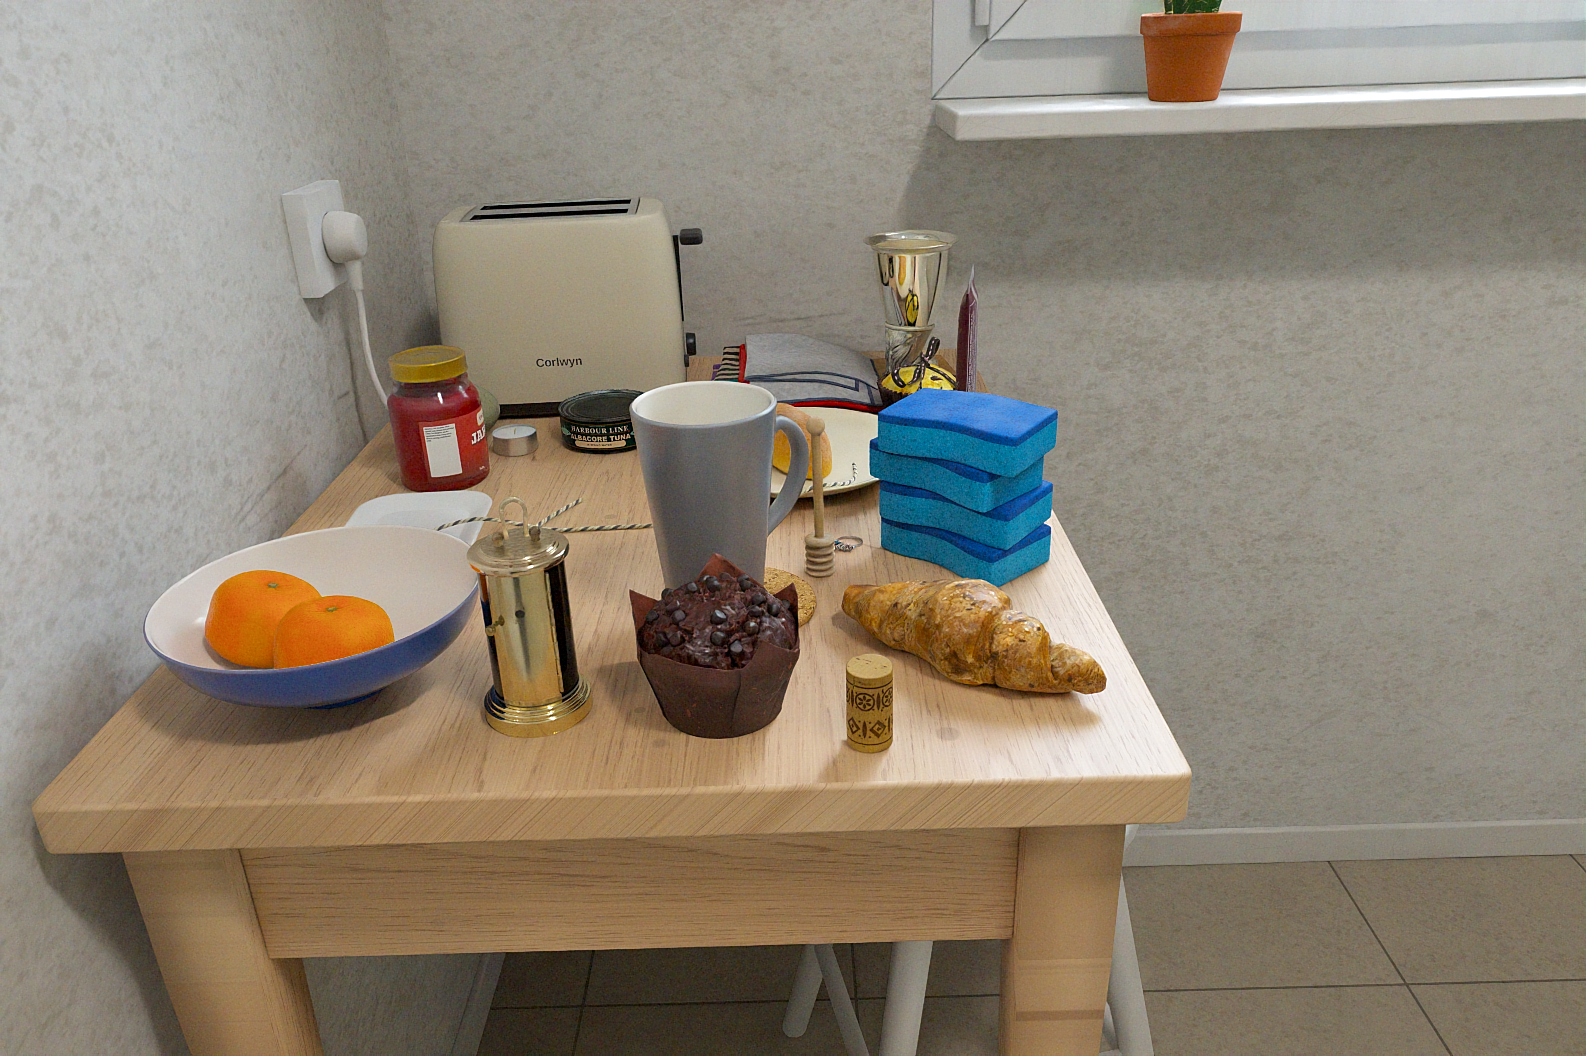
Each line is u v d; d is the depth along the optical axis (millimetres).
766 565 804
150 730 641
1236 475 1381
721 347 1315
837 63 1194
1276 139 1226
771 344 1177
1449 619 1462
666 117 1215
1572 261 1279
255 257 877
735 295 1291
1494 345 1318
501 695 628
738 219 1257
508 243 1042
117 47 703
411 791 583
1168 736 605
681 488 664
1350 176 1242
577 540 852
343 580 734
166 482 743
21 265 610
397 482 969
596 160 1232
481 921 662
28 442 611
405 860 644
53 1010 617
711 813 582
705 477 659
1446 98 1070
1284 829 1585
